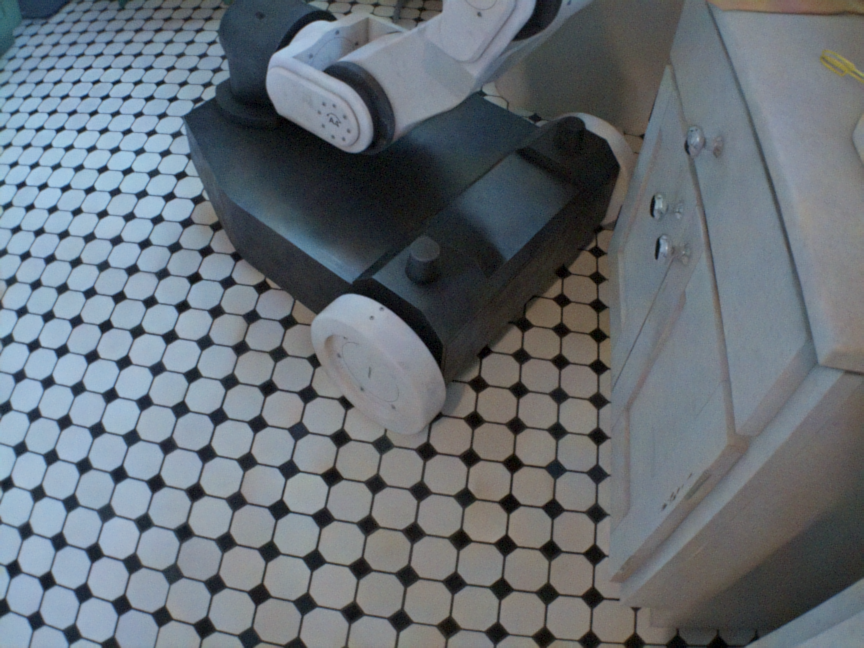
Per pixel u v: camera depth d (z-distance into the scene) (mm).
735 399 500
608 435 1007
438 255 853
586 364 1078
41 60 1524
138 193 1239
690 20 710
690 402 626
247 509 903
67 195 1229
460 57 727
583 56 1300
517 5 646
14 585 794
